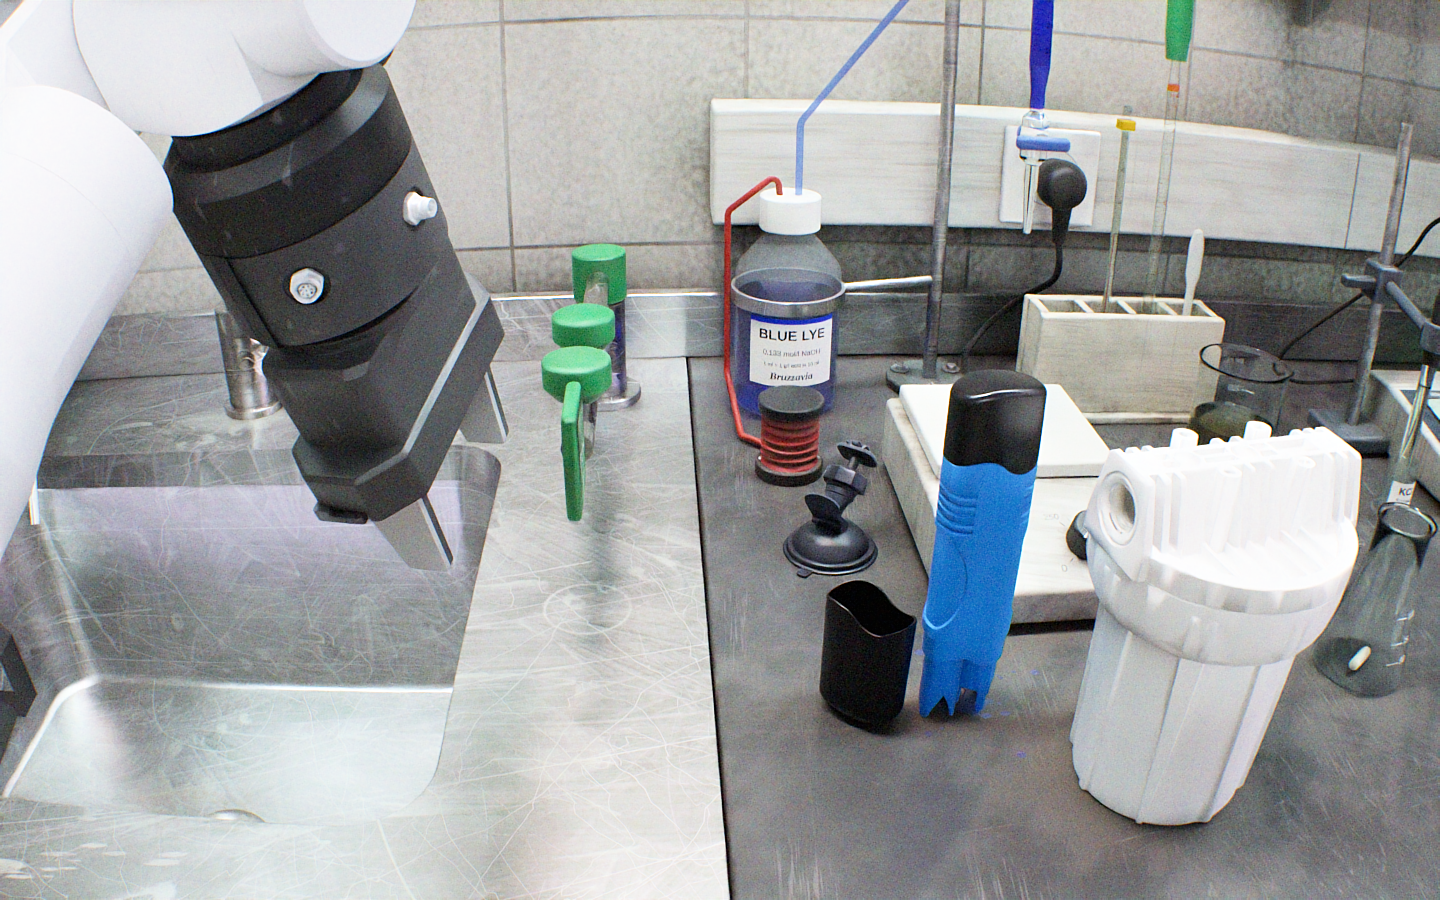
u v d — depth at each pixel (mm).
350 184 338
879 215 906
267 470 848
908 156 883
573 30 869
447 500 869
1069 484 676
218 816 798
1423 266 996
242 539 877
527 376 958
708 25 873
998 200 903
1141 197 904
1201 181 898
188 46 288
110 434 864
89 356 956
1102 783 503
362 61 300
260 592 903
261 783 838
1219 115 919
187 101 306
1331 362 1019
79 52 299
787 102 884
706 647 625
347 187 338
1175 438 452
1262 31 880
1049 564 631
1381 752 522
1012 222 905
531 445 843
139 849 467
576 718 571
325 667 943
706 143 922
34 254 233
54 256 238
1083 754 517
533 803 515
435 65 875
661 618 650
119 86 307
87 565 883
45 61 286
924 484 680
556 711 575
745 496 776
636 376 957
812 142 874
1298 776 513
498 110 898
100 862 456
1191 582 415
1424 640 608
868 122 868
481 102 893
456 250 955
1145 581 433
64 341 245
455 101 891
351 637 929
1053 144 620
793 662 613
